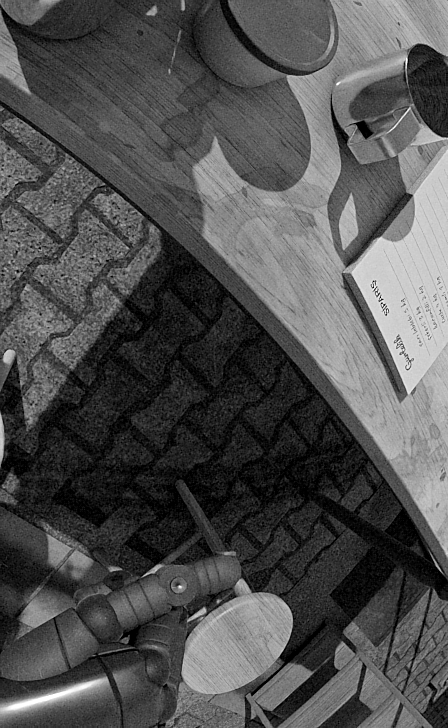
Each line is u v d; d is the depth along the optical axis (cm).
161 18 23.6
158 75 25.3
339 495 133.9
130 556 132.5
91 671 15.9
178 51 24.6
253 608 86.1
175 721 165.7
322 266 31.1
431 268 30.6
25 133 90.0
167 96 25.9
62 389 112.2
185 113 26.4
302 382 118.2
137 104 26.0
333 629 149.6
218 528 132.0
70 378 111.6
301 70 20.0
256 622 88.0
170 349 111.1
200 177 28.2
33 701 15.6
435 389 36.4
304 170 28.2
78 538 128.2
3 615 135.4
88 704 15.3
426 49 18.1
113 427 117.2
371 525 105.4
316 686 161.8
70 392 112.7
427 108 22.3
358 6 22.6
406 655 179.2
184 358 112.4
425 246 29.8
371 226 30.1
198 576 17.2
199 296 106.9
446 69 18.9
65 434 116.5
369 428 36.9
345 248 30.7
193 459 122.7
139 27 23.9
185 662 89.3
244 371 115.3
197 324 109.4
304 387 118.7
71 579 132.9
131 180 28.7
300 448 125.5
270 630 89.7
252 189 28.6
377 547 101.0
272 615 87.9
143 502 125.8
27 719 15.4
